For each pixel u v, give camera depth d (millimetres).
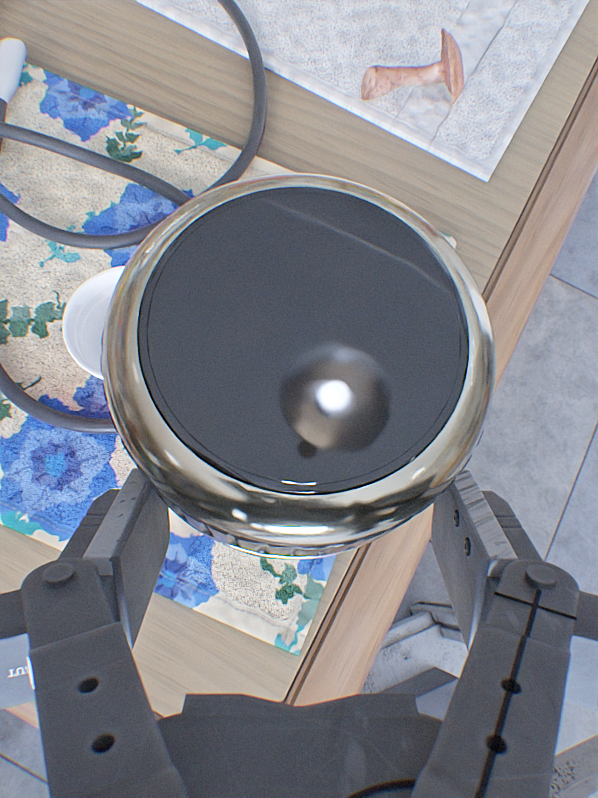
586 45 376
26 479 271
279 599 265
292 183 119
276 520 102
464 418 109
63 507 268
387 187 335
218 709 79
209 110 339
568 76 368
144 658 258
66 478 272
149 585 128
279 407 105
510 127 348
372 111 343
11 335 289
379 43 358
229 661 260
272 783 68
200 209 116
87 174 317
